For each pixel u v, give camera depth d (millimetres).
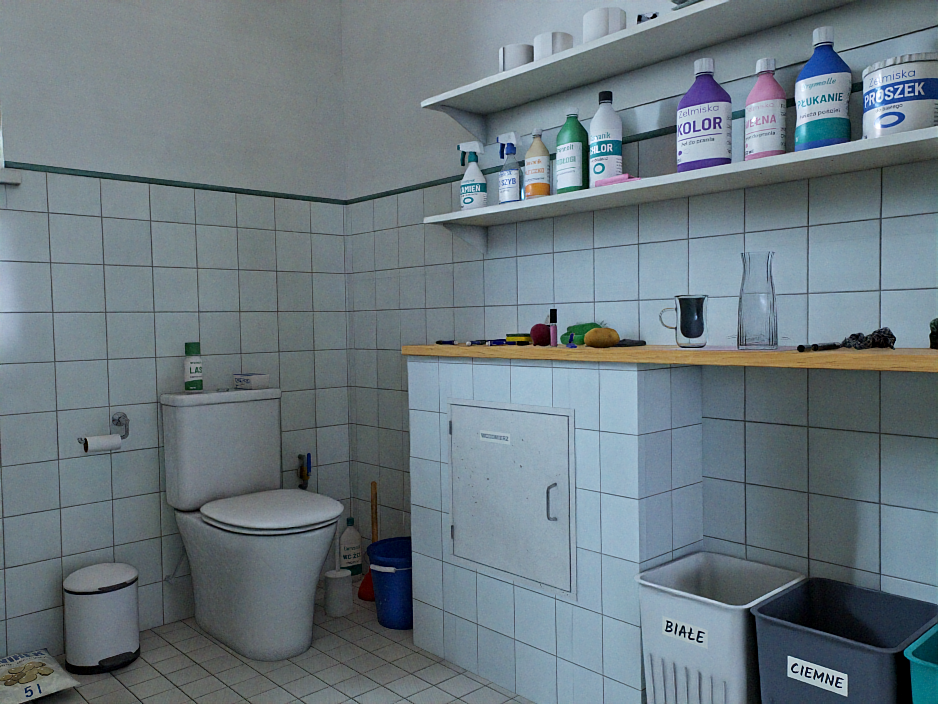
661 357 1719
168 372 2660
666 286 2050
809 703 1490
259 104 2880
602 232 2196
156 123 2628
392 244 2917
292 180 2977
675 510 1911
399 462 2941
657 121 2059
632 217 2119
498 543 2149
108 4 2522
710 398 1969
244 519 2262
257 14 2869
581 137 2101
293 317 2981
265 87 2895
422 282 2796
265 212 2894
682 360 1680
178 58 2675
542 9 2337
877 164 1616
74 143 2458
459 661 2299
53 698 2172
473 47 2562
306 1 3006
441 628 2354
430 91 2731
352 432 3167
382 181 2959
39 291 2392
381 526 3044
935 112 1452
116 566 2401
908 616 1625
